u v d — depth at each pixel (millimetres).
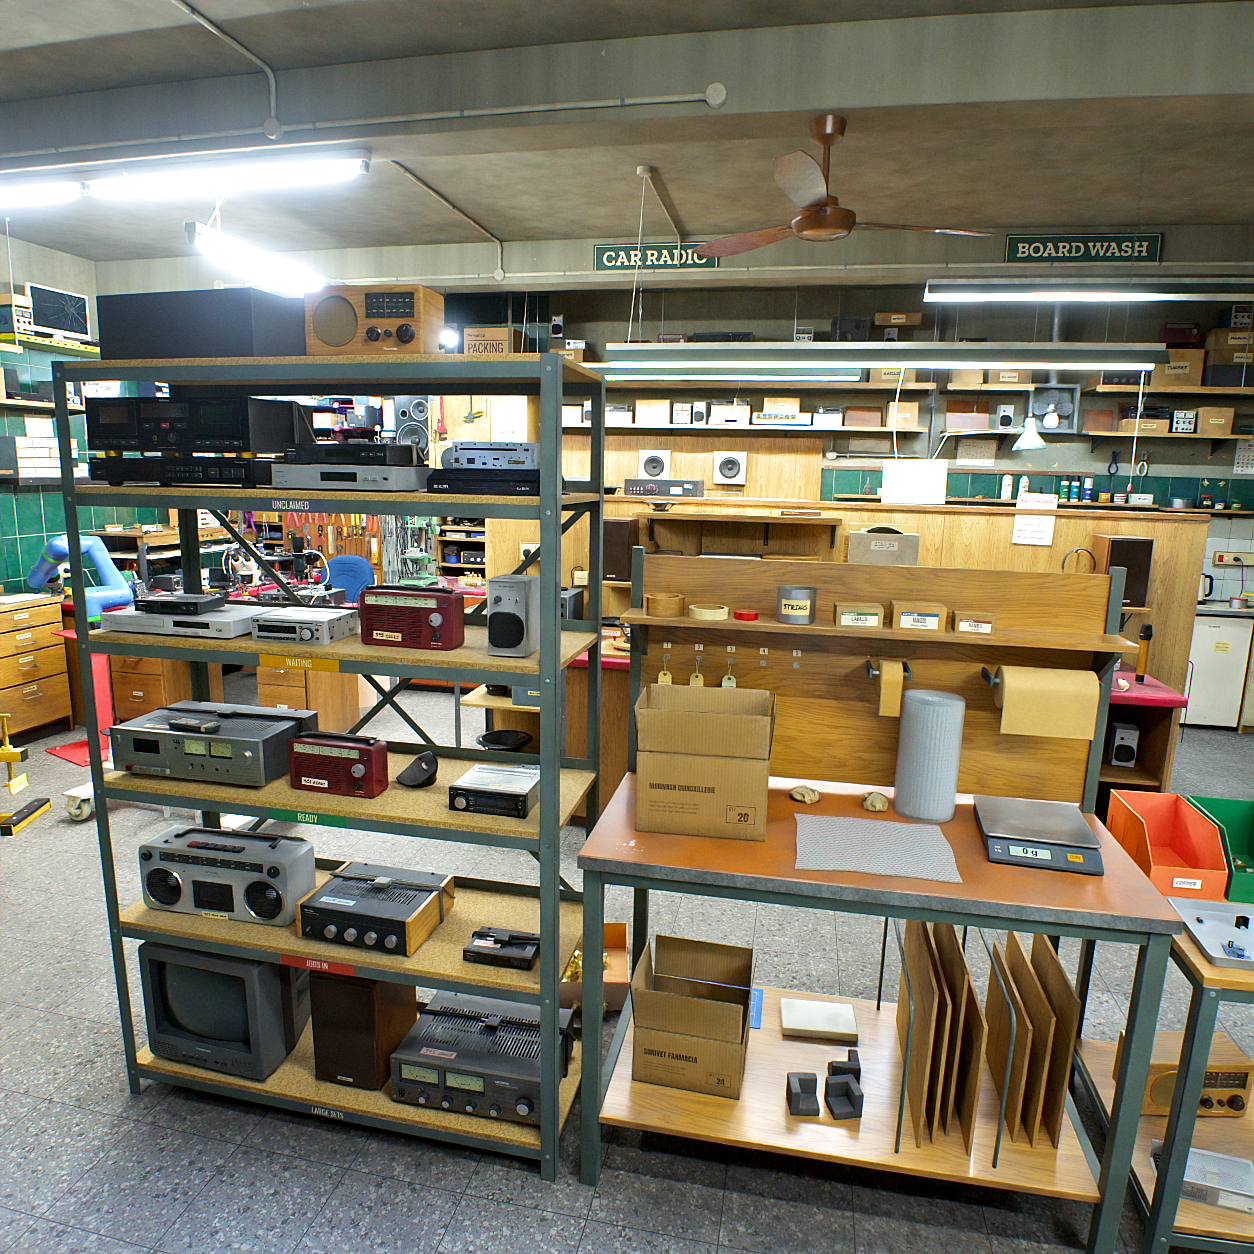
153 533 5674
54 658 4936
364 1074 2068
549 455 1631
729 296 6259
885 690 1958
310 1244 1754
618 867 1755
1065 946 2977
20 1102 2113
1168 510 5746
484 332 6212
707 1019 1938
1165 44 2291
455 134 2763
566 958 1969
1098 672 1940
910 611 1938
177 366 1764
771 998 2359
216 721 2081
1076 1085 2277
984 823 1857
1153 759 3452
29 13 2437
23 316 4783
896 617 1947
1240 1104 1930
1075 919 1579
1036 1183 1730
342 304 1741
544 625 1695
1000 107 2447
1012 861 1751
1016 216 4244
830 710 2135
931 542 4010
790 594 1985
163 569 6186
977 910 1615
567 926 2109
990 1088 2012
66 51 2676
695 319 6339
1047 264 4404
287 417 1933
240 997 2069
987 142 3314
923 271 4553
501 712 4628
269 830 3794
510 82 2673
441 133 2756
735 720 1799
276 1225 1796
